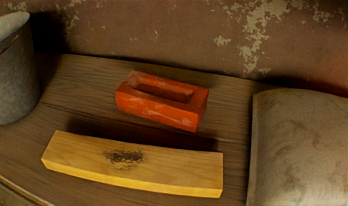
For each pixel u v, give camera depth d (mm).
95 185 438
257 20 645
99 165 434
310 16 587
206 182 420
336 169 346
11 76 465
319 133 414
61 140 471
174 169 439
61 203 394
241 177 470
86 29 787
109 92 661
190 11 675
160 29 736
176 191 427
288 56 693
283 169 394
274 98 559
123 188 439
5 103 486
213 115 610
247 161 502
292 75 733
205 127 577
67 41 838
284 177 381
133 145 478
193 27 708
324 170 354
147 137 545
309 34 625
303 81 736
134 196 428
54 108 598
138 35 766
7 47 408
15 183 406
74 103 619
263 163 440
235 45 716
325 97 503
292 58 694
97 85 683
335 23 572
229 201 427
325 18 575
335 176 340
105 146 471
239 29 678
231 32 691
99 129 554
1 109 488
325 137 400
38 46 884
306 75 718
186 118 540
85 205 400
